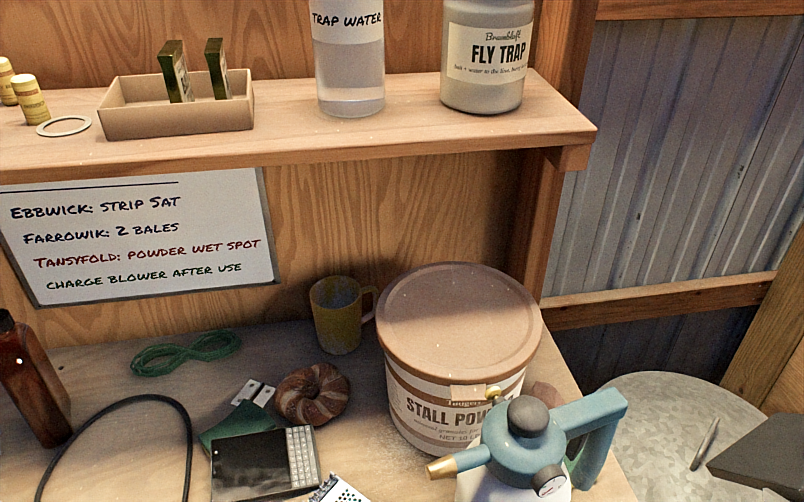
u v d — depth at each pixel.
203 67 0.700
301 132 0.591
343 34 0.565
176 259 0.849
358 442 0.776
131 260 0.835
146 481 0.723
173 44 0.580
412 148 0.584
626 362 1.562
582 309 1.335
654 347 1.548
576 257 1.286
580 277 1.327
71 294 0.850
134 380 0.859
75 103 0.645
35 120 0.589
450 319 0.717
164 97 0.647
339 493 0.692
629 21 0.975
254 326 0.960
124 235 0.808
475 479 0.552
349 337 0.888
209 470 0.738
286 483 0.704
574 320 1.353
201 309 0.922
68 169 0.527
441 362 0.656
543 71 0.748
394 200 0.870
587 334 1.457
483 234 0.944
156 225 0.809
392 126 0.608
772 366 1.434
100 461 0.746
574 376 1.553
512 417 0.506
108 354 0.902
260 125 0.604
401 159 0.830
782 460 0.413
